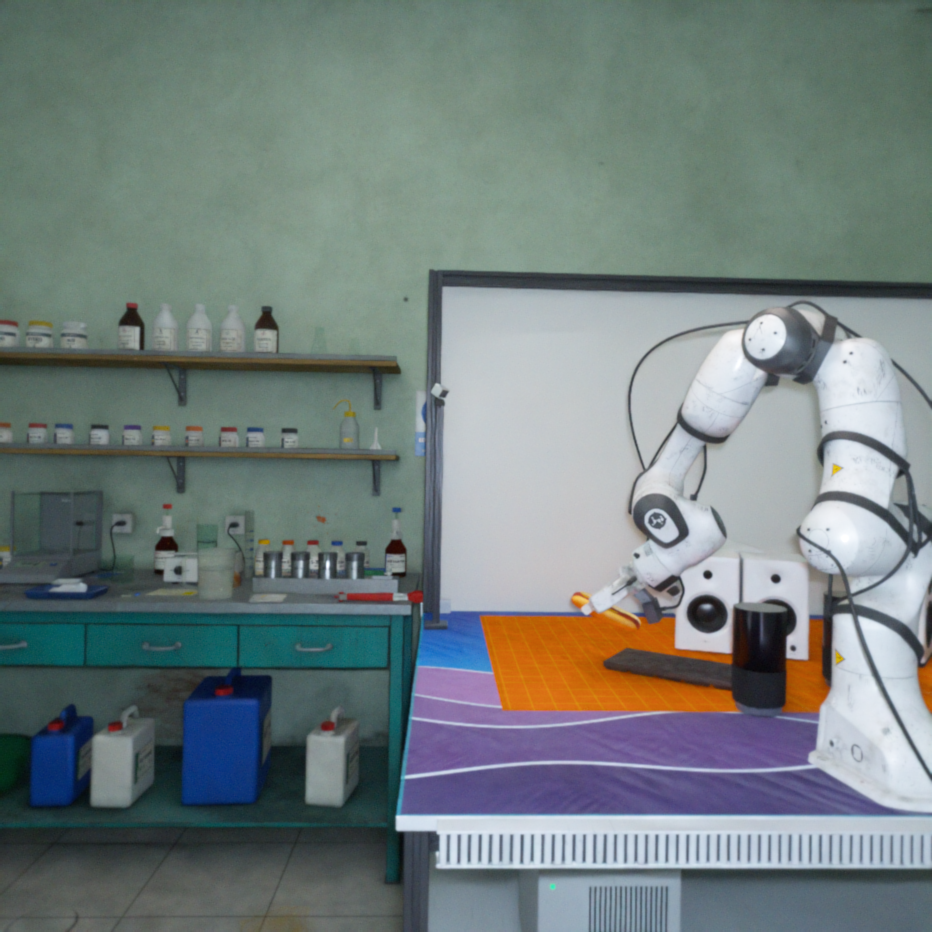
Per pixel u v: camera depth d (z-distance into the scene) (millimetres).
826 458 1110
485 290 2149
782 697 1278
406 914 909
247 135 2879
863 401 1067
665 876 1437
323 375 2888
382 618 2263
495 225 2908
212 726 2342
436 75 2900
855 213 2949
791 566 1656
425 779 1003
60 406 2859
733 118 2935
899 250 2955
